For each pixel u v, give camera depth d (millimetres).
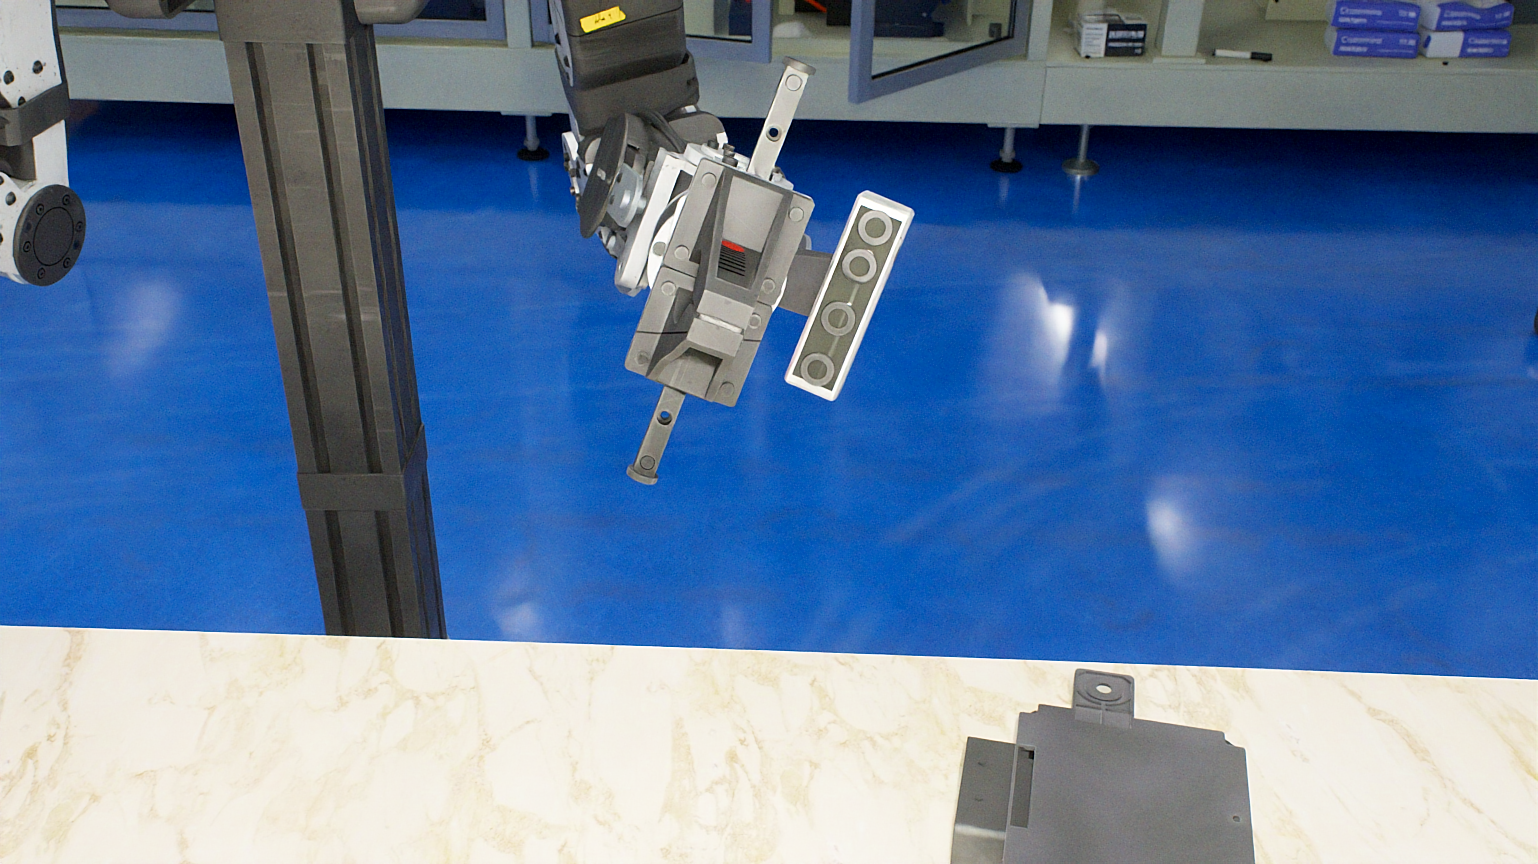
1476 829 635
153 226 3250
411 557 913
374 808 634
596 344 2804
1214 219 3389
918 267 3134
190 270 3057
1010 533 2281
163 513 2291
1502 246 3276
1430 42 3504
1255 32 3703
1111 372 2741
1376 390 2697
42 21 787
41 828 622
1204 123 3530
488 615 2084
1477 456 2503
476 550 2219
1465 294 3058
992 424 2568
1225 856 570
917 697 700
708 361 571
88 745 665
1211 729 631
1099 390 2680
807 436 2523
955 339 2847
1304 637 2073
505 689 701
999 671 718
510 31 3466
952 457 2471
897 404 2624
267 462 2423
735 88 3516
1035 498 2367
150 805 634
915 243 3244
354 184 792
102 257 3104
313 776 649
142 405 2576
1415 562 2234
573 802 638
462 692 698
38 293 2951
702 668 716
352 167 787
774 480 2401
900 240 646
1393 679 718
